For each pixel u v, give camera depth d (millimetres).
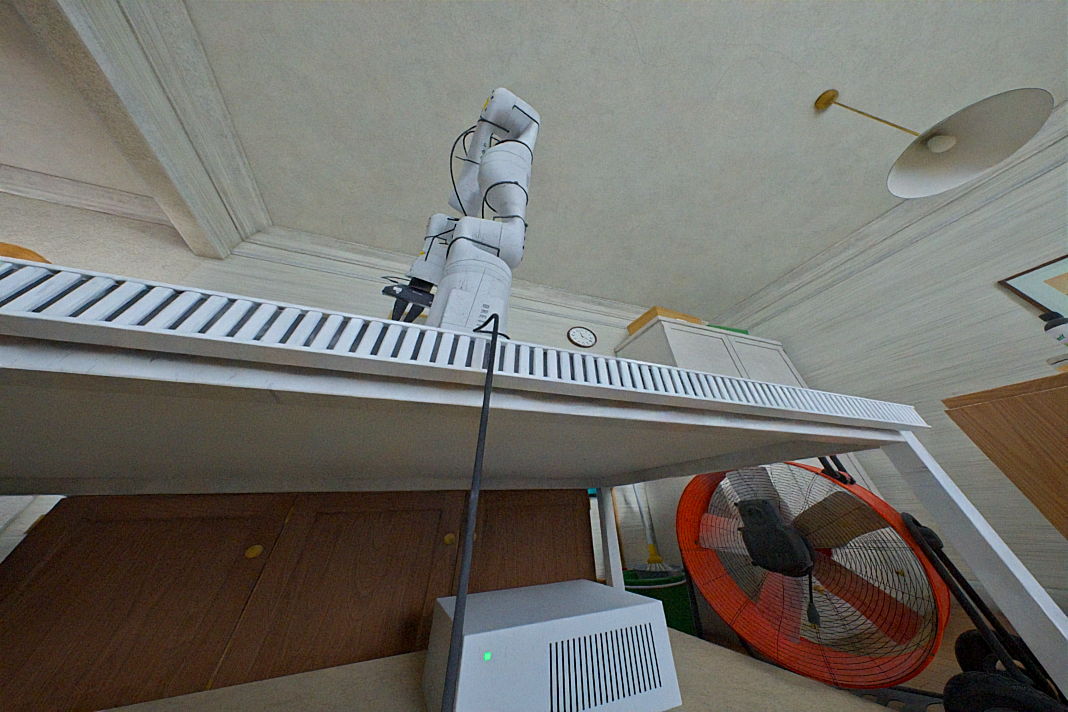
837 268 2454
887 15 1272
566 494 1299
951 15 1280
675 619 1241
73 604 724
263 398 227
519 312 2537
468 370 236
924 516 1733
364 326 230
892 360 2020
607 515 1167
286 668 776
